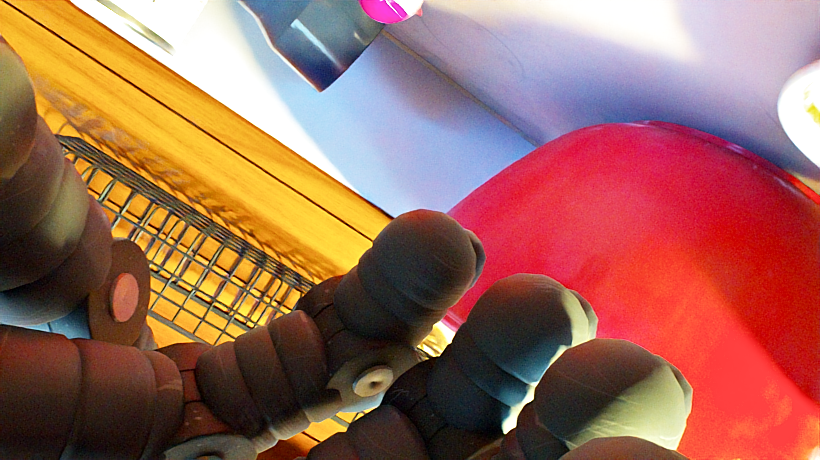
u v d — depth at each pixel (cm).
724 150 30.4
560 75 37.0
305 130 50.9
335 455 7.5
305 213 53.2
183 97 50.3
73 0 46.7
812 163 28.6
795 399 25.3
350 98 51.1
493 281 28.3
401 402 8.0
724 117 29.6
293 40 39.0
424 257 7.9
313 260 53.9
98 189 50.2
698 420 24.3
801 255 27.1
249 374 8.1
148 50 48.1
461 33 40.6
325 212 53.5
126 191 50.6
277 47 40.2
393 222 8.4
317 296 8.9
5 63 6.1
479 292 28.3
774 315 25.8
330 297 8.8
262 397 8.1
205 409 8.0
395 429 7.5
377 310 8.2
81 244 7.8
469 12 36.6
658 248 26.7
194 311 52.8
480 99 52.3
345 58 39.3
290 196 52.8
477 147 53.4
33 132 6.5
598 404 5.5
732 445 24.3
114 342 8.8
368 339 8.3
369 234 54.4
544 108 44.3
